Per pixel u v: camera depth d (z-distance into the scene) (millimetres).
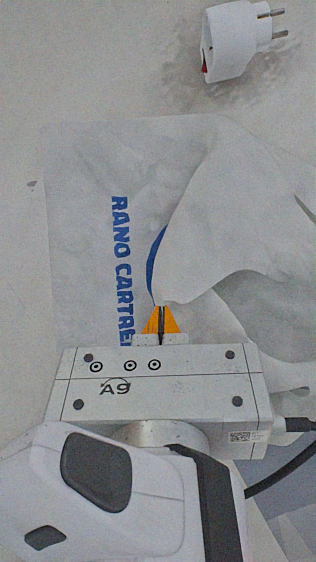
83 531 130
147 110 381
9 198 392
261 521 426
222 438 203
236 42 307
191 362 219
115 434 195
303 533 426
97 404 200
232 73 358
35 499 127
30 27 374
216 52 311
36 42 376
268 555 430
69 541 136
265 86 377
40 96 381
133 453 149
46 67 378
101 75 378
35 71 379
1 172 389
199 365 217
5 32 375
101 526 127
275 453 416
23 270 400
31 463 122
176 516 138
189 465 157
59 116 383
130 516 131
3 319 405
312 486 420
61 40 375
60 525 132
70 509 126
